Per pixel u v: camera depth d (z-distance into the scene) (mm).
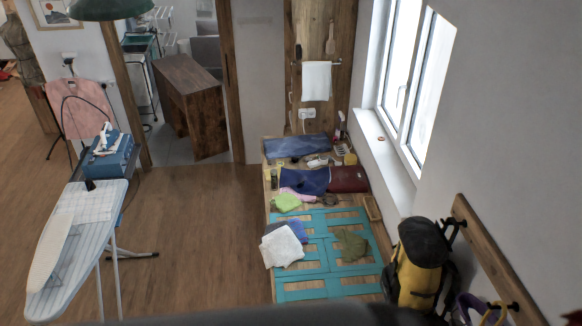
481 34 1262
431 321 1512
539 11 1004
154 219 3670
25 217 3698
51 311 1937
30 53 3782
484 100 1271
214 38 5327
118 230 3565
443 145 1573
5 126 4934
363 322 347
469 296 1343
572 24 904
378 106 2675
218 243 3441
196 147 4248
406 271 1438
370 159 2612
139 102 4876
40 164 4327
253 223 3624
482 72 1271
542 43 1001
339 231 2335
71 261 2174
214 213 3727
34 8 3147
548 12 974
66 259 2185
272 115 3973
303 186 2600
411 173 2092
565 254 973
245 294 3043
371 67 2563
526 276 1125
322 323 344
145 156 4098
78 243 2274
